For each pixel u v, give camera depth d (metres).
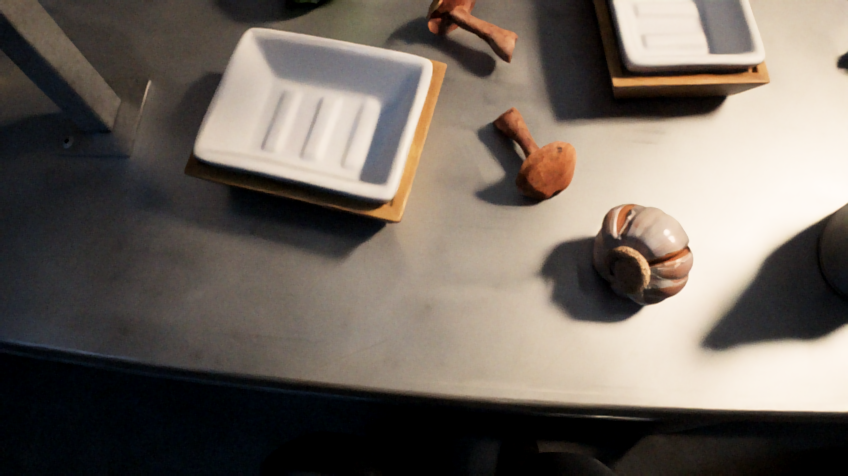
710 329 0.346
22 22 0.290
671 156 0.380
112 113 0.390
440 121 0.391
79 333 0.356
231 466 1.187
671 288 0.319
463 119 0.391
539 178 0.352
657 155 0.381
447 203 0.374
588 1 0.418
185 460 1.191
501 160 0.382
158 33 0.422
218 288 0.362
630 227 0.319
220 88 0.347
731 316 0.348
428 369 0.345
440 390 0.341
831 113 0.388
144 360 0.350
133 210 0.379
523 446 1.163
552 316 0.352
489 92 0.397
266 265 0.366
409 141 0.334
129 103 0.400
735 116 0.388
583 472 0.553
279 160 0.359
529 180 0.353
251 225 0.374
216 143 0.344
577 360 0.344
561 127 0.388
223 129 0.348
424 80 0.345
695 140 0.383
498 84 0.399
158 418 1.218
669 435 1.182
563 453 0.636
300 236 0.371
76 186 0.386
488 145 0.385
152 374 1.048
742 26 0.356
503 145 0.385
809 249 0.359
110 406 1.227
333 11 0.421
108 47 0.420
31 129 0.402
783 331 0.344
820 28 0.409
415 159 0.343
